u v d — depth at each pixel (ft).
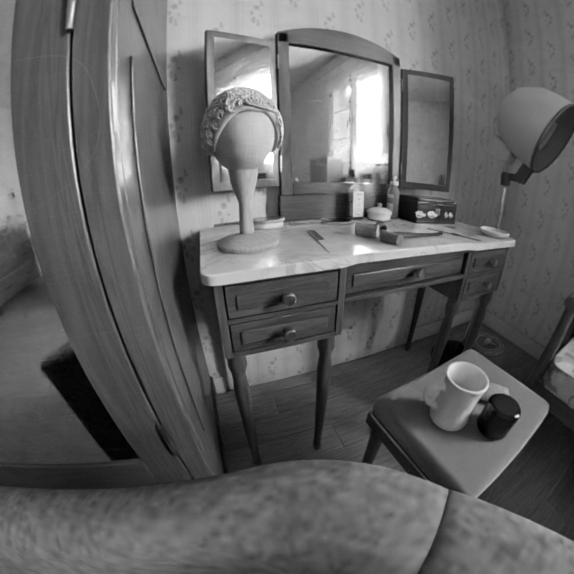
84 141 0.629
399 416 1.565
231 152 1.494
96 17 0.443
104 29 0.477
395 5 2.066
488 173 3.672
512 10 2.139
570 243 2.901
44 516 0.451
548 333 3.495
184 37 1.782
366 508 0.471
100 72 0.547
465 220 3.916
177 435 1.274
